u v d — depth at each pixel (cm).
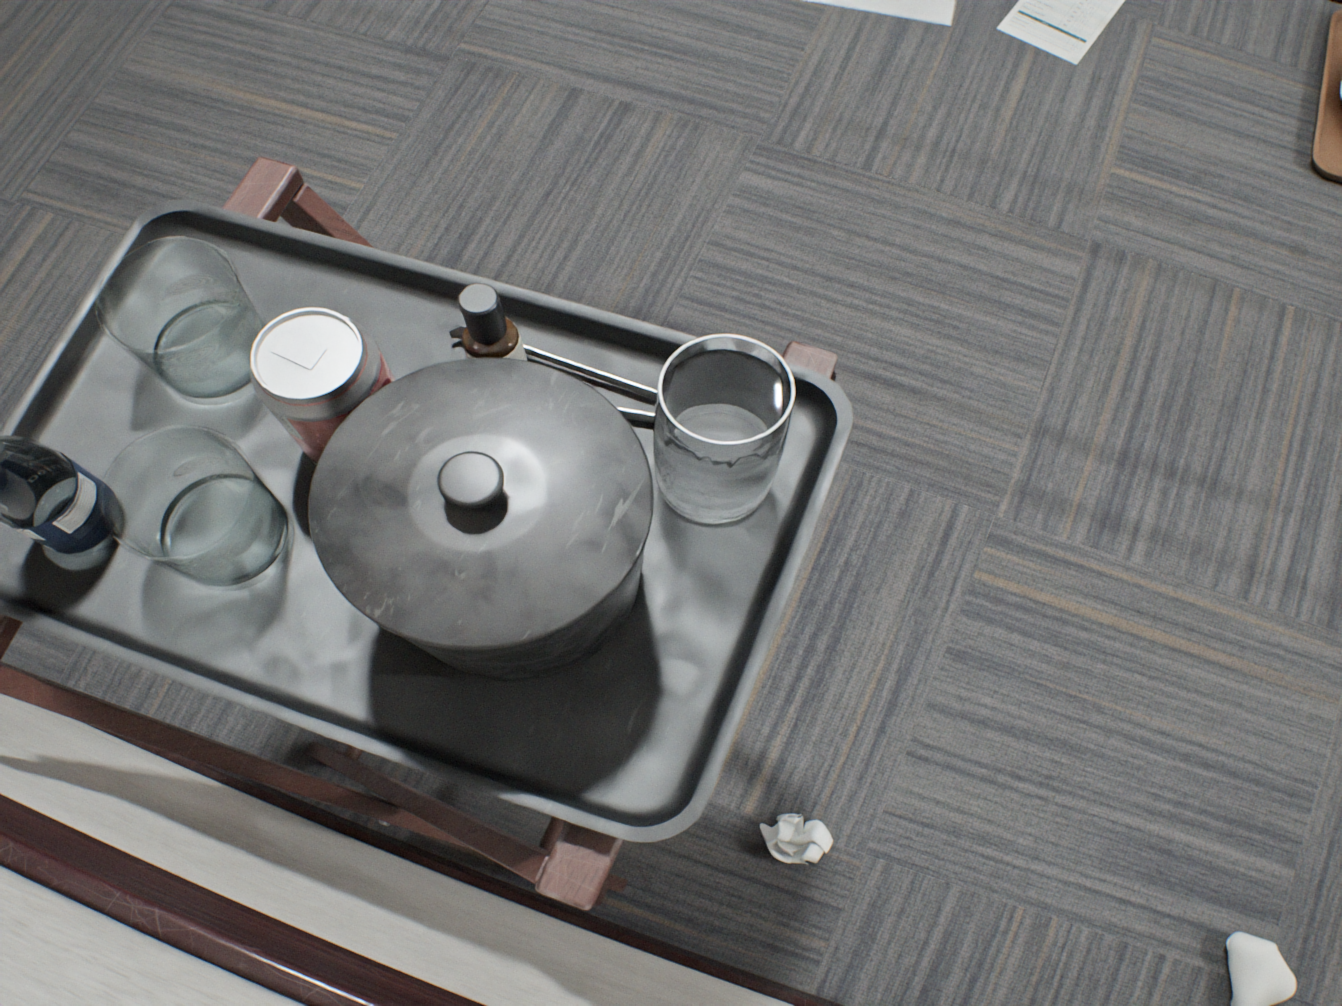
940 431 152.0
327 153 170.4
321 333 57.7
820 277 160.6
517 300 69.4
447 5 180.3
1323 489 147.8
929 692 140.0
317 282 72.4
